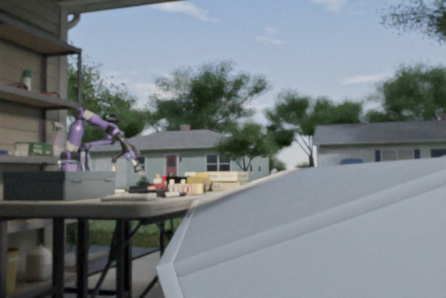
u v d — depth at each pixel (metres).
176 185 1.765
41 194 1.418
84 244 2.077
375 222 0.458
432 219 0.460
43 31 3.324
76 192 1.450
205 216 0.846
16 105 3.390
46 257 3.252
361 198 0.460
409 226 0.459
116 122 2.733
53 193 1.406
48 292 2.515
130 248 2.502
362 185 0.550
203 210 1.012
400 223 0.459
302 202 0.579
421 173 0.488
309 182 0.825
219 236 0.525
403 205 0.460
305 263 0.454
